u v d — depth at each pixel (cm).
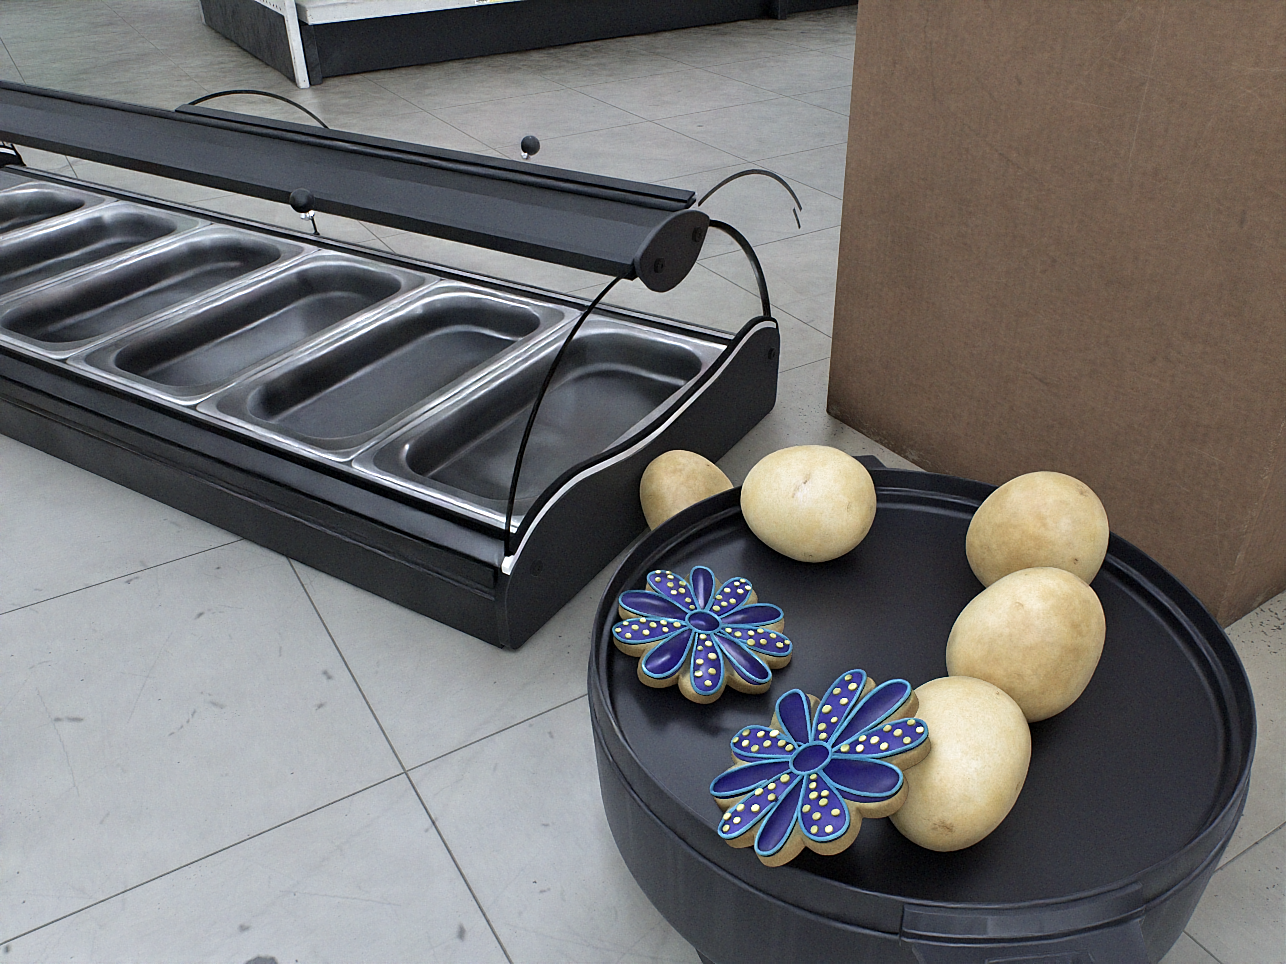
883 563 67.3
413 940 57.2
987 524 61.3
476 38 240.1
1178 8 63.8
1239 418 69.0
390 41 231.0
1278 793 64.2
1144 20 65.7
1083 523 58.8
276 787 66.1
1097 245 73.4
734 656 58.4
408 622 79.0
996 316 82.8
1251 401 68.0
